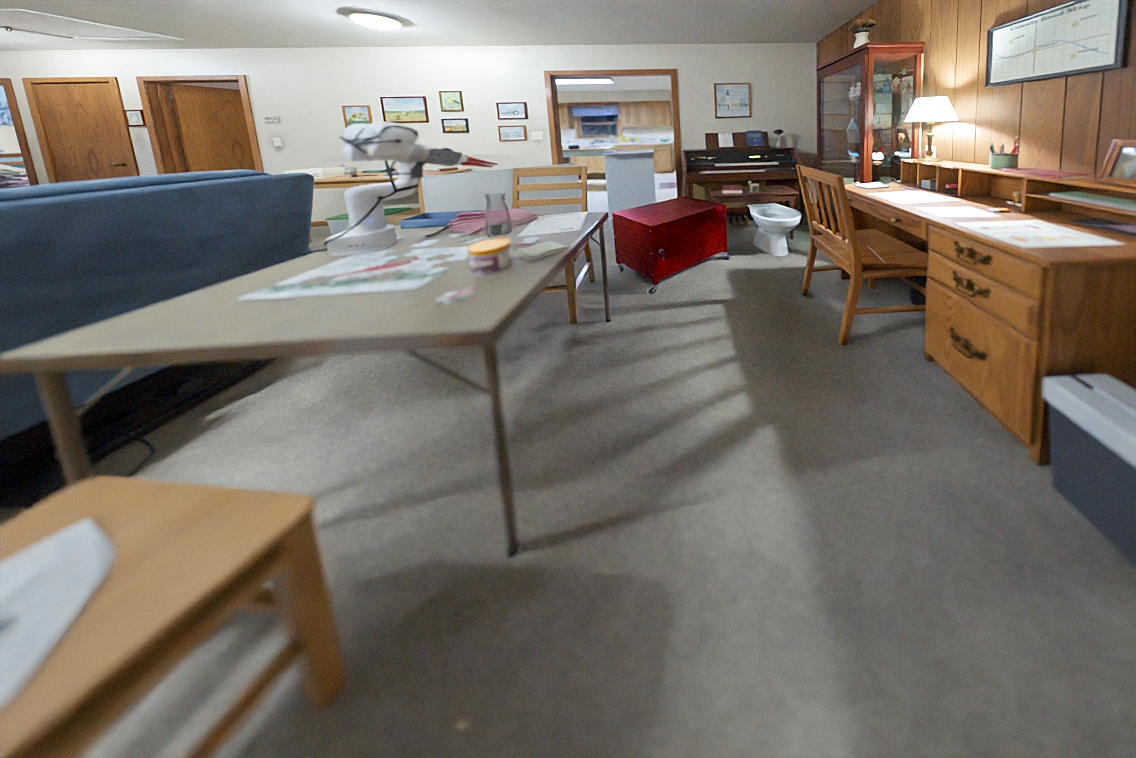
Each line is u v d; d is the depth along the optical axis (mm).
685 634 541
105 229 834
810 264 1615
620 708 473
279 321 618
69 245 788
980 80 1486
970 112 1546
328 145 3113
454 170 3010
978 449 837
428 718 468
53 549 420
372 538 681
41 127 2943
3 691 311
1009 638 528
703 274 1899
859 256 1218
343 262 902
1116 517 629
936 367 1124
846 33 2672
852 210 1752
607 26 2622
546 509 726
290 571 444
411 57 3073
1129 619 545
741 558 635
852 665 506
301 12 2184
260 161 3080
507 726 460
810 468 800
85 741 301
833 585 595
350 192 984
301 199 1263
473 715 470
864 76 1789
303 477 808
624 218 1839
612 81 5071
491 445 880
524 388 1075
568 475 797
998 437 868
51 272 772
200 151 3242
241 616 574
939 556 631
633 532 680
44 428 804
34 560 409
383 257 933
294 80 3035
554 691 488
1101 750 432
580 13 2326
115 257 857
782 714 465
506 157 3220
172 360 548
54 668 326
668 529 684
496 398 613
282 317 632
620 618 560
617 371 1142
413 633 549
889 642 527
